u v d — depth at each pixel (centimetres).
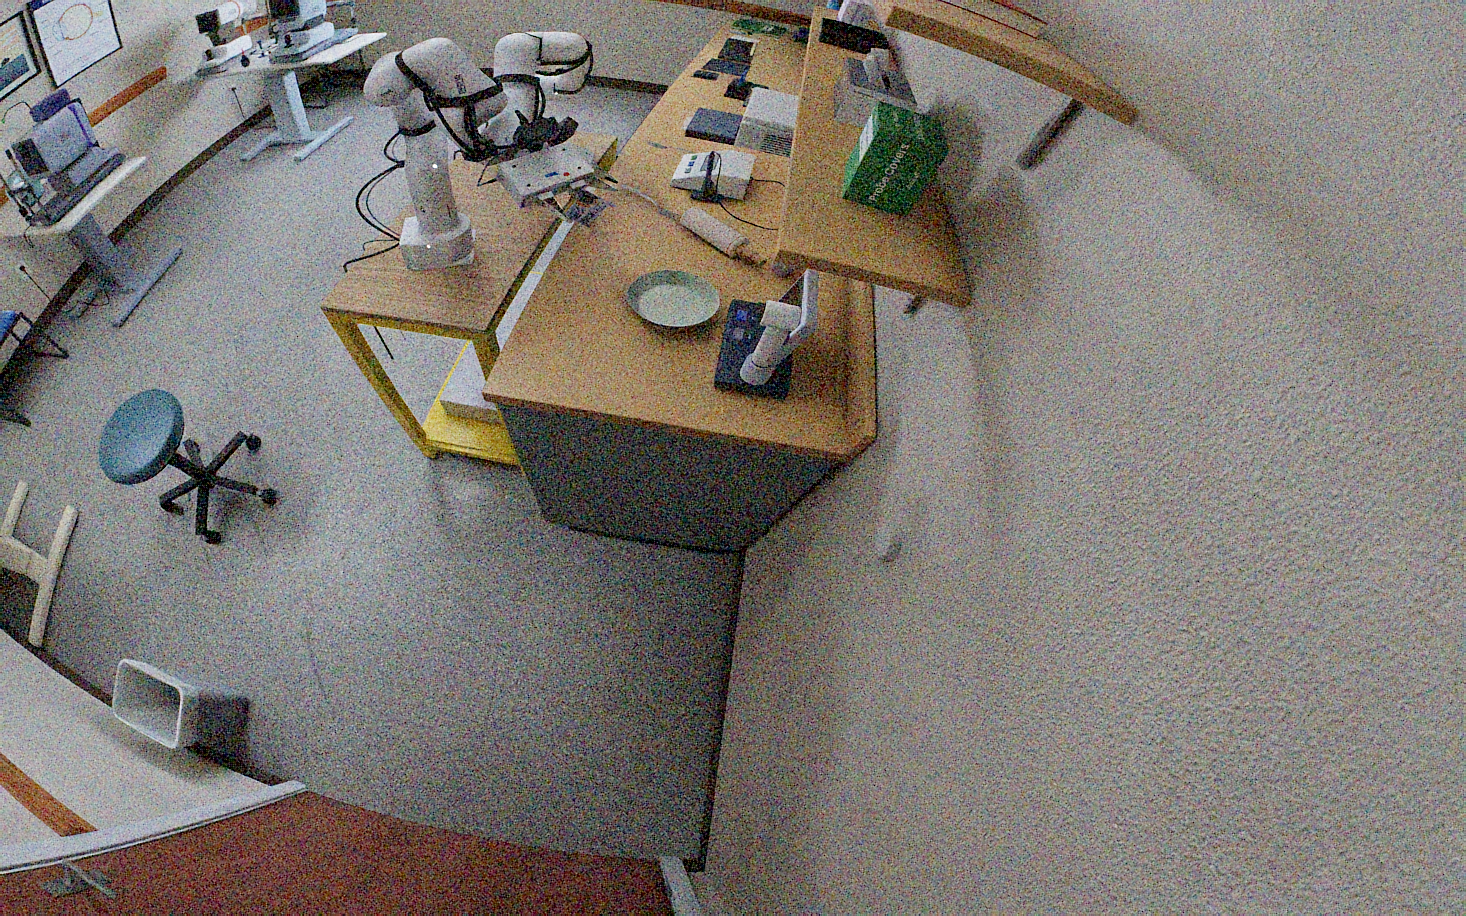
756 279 103.7
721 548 156.0
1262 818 14.3
